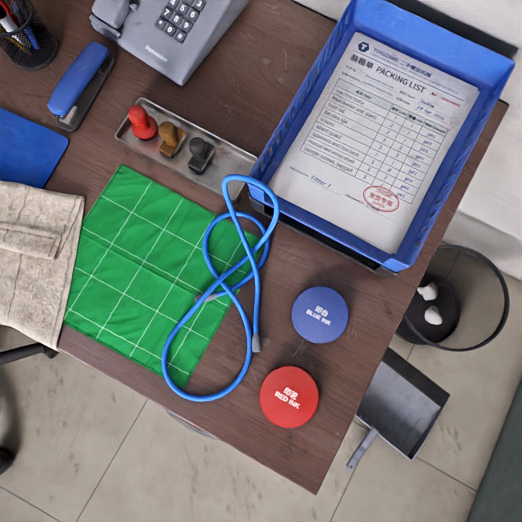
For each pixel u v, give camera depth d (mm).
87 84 850
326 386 786
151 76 885
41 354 1505
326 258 825
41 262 816
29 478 1440
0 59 887
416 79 811
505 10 721
